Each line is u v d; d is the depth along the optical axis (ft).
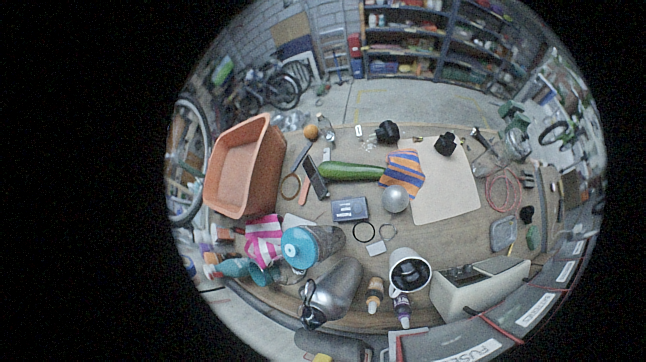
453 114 5.296
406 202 0.941
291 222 1.007
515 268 0.515
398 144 1.327
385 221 1.104
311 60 4.581
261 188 0.889
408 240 1.050
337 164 1.094
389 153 1.208
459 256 0.983
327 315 0.320
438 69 5.256
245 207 0.643
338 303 0.392
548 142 1.850
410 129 1.407
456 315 0.430
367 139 1.361
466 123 5.153
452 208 1.122
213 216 0.950
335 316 0.345
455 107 5.465
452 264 0.961
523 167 1.283
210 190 0.773
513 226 1.004
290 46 3.604
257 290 0.577
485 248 0.988
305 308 0.287
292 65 4.743
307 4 1.719
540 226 0.984
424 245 1.033
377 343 0.408
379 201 1.160
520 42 2.096
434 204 1.136
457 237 1.046
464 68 5.908
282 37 3.024
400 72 5.850
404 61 6.061
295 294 0.805
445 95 5.739
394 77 6.146
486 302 0.435
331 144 1.344
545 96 5.680
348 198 1.084
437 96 5.673
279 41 3.169
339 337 0.270
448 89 5.946
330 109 5.332
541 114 6.572
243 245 0.912
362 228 1.082
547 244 0.787
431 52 4.487
